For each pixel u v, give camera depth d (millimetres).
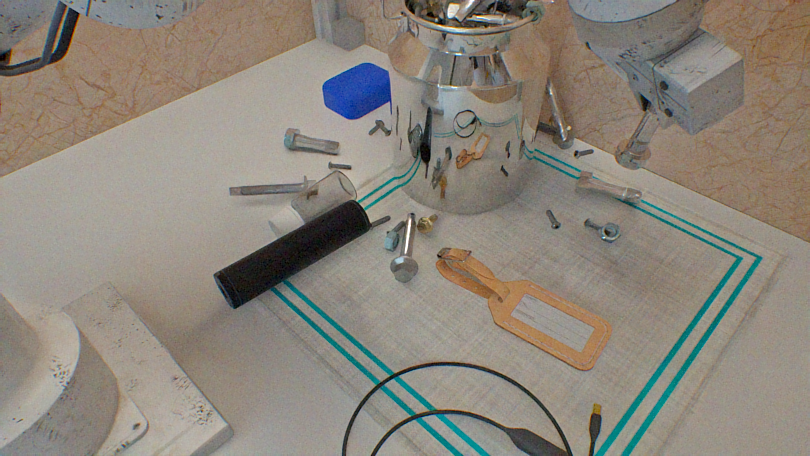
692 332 476
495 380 448
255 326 493
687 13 305
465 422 423
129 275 541
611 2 298
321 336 483
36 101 648
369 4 828
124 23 218
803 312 489
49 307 397
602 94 628
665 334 475
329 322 493
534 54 501
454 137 520
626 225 572
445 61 486
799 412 423
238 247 565
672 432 413
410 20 498
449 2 525
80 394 366
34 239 581
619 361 457
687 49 322
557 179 628
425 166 559
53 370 359
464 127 511
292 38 870
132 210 610
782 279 516
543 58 509
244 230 582
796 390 436
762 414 422
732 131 546
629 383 443
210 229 585
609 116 636
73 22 280
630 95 604
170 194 628
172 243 571
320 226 528
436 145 534
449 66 485
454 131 516
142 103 743
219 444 412
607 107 632
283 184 602
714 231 562
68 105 676
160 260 554
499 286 502
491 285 502
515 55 489
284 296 516
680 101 321
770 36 480
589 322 482
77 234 585
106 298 498
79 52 656
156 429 408
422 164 560
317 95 774
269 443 416
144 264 551
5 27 317
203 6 740
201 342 483
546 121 706
